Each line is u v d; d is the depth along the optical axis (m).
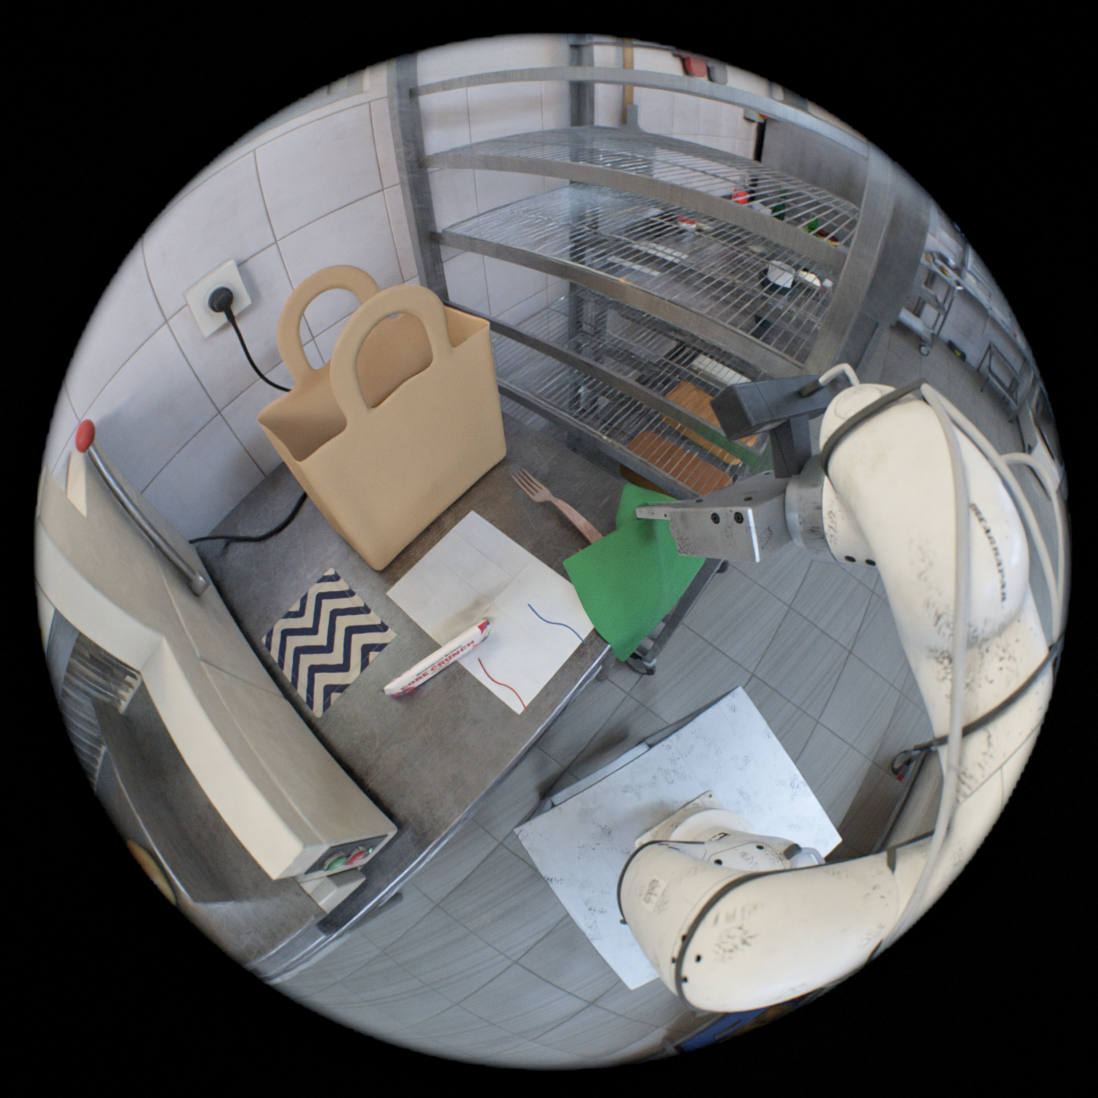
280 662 0.526
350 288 0.420
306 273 0.532
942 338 2.587
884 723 1.225
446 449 0.552
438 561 0.598
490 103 0.498
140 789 0.218
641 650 1.233
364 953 0.894
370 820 0.376
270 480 0.680
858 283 0.261
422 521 0.602
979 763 0.088
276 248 0.458
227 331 0.482
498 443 0.641
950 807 0.089
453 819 0.441
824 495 0.246
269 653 0.533
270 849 0.225
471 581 0.584
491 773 0.468
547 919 1.000
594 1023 0.770
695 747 0.565
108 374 0.325
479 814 1.166
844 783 1.143
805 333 0.705
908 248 1.070
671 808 0.525
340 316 0.640
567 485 0.655
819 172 1.097
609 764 1.113
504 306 0.948
